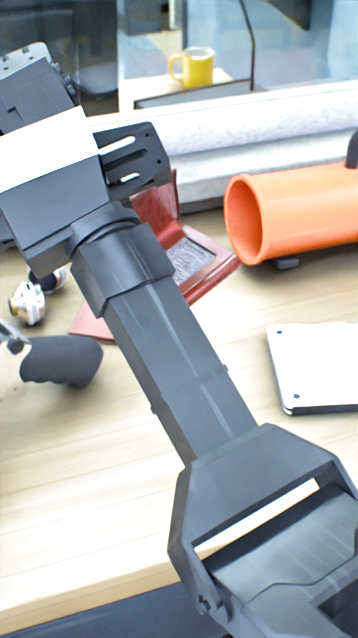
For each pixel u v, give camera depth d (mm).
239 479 400
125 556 730
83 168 445
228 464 402
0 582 706
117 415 878
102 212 438
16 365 811
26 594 696
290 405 869
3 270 1106
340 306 1039
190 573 385
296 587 361
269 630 342
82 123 451
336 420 872
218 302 1046
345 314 1025
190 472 398
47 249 438
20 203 442
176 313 437
